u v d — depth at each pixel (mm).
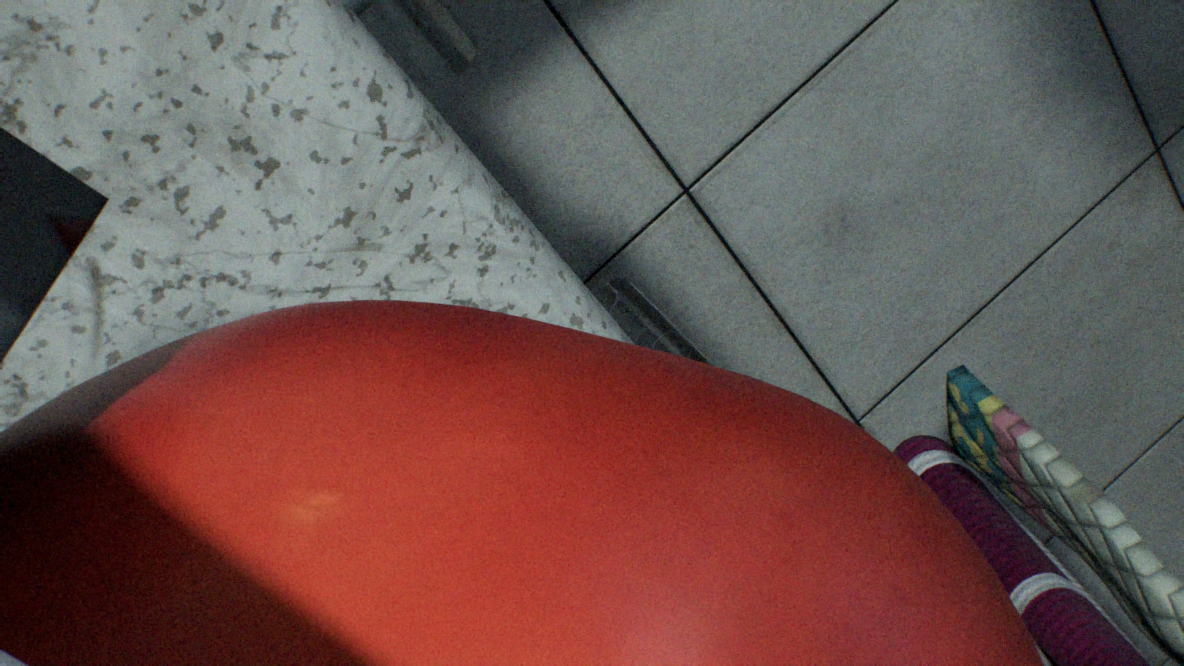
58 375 241
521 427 84
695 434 86
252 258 246
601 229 1577
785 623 80
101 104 225
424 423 84
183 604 78
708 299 1678
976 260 1822
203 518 81
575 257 1580
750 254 1674
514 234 267
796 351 1767
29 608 82
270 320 95
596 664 76
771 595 80
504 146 1487
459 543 79
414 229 256
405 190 252
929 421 1913
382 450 83
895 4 1606
